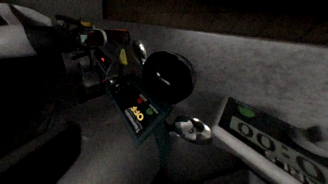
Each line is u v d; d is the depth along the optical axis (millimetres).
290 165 78
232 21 656
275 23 523
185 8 893
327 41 426
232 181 146
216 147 184
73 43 260
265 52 116
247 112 117
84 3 2200
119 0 1862
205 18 779
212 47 158
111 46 522
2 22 1033
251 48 124
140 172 188
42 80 953
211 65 164
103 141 183
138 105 238
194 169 237
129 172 175
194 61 187
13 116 600
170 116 270
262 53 118
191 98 207
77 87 936
